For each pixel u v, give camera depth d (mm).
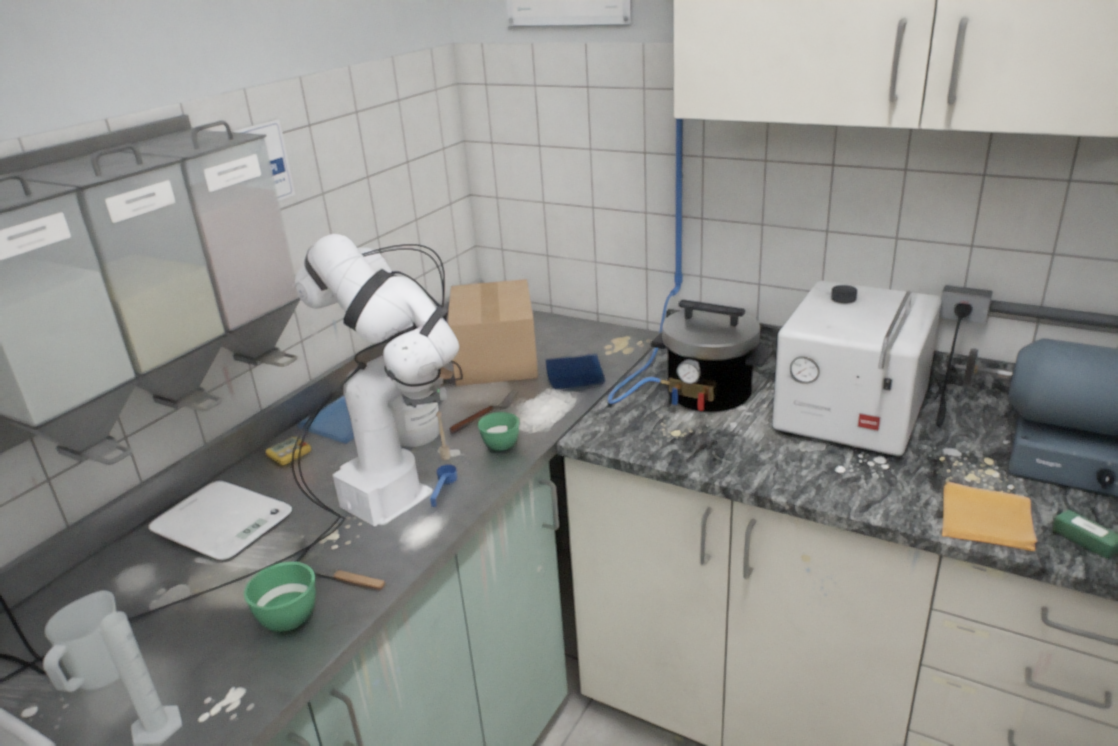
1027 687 1486
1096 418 1459
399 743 1508
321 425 1877
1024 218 1682
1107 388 1436
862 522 1477
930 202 1756
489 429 1785
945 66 1356
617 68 1972
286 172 1766
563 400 1927
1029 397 1500
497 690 1804
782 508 1550
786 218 1926
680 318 1861
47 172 1273
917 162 1735
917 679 1622
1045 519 1451
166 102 1513
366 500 1527
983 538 1407
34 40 1303
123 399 1314
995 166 1667
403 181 2097
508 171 2251
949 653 1536
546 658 1994
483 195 2327
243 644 1302
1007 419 1741
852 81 1434
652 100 1963
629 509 1779
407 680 1493
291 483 1692
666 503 1720
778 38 1464
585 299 2308
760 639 1754
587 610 1990
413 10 2027
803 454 1672
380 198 2036
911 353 1521
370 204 2009
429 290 2270
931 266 1812
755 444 1715
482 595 1672
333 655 1270
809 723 1789
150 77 1478
